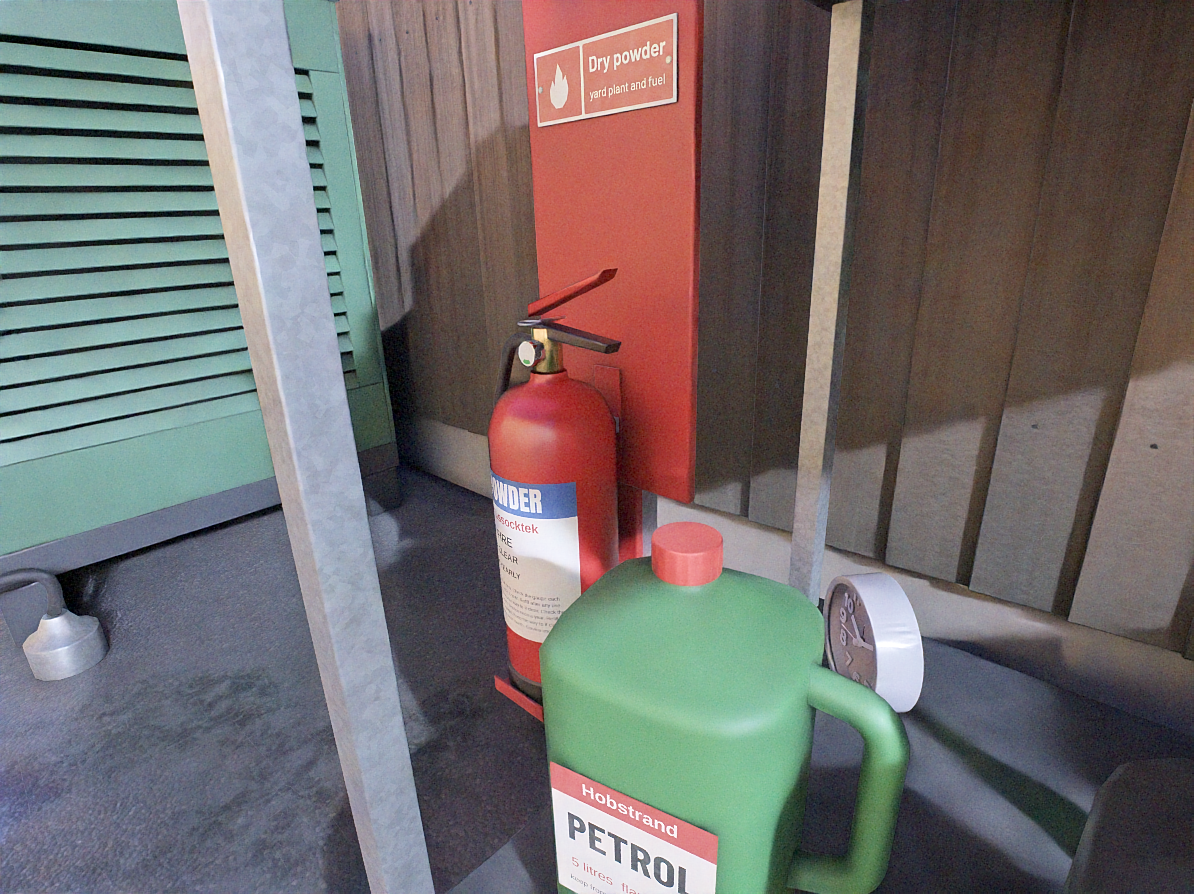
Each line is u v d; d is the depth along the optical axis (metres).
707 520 1.086
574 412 0.664
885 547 0.867
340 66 1.195
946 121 0.678
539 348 0.670
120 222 1.012
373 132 1.430
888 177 0.736
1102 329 0.639
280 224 0.257
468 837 0.682
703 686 0.314
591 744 0.340
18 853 0.672
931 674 0.678
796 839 0.393
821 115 0.769
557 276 0.792
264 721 0.854
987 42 0.636
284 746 0.811
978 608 0.814
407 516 1.453
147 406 1.086
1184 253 0.578
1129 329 0.626
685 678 0.319
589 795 0.353
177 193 1.061
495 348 1.331
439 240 1.370
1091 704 0.626
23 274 0.955
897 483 0.823
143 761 0.792
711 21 0.826
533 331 0.678
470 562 1.245
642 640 0.338
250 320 0.273
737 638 0.333
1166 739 0.579
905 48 0.689
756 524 1.018
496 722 0.841
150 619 1.091
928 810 0.523
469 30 1.133
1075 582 0.716
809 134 0.784
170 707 0.884
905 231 0.742
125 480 1.086
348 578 0.314
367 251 1.312
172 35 1.000
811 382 0.700
